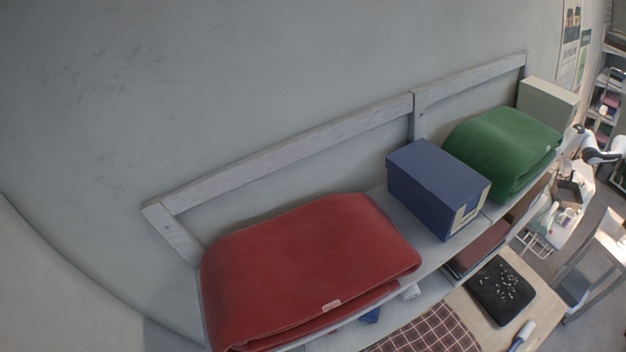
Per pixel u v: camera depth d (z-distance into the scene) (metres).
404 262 0.344
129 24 0.259
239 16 0.310
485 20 0.449
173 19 0.280
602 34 0.881
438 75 0.491
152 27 0.274
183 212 0.451
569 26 0.605
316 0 0.330
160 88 0.324
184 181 0.419
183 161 0.399
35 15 0.185
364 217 0.426
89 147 0.321
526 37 0.535
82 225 0.379
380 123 0.481
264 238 0.432
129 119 0.328
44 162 0.294
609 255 0.670
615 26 0.899
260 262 0.388
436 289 0.618
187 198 0.417
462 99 0.563
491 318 0.806
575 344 0.848
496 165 0.415
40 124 0.265
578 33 0.672
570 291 1.033
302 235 0.428
